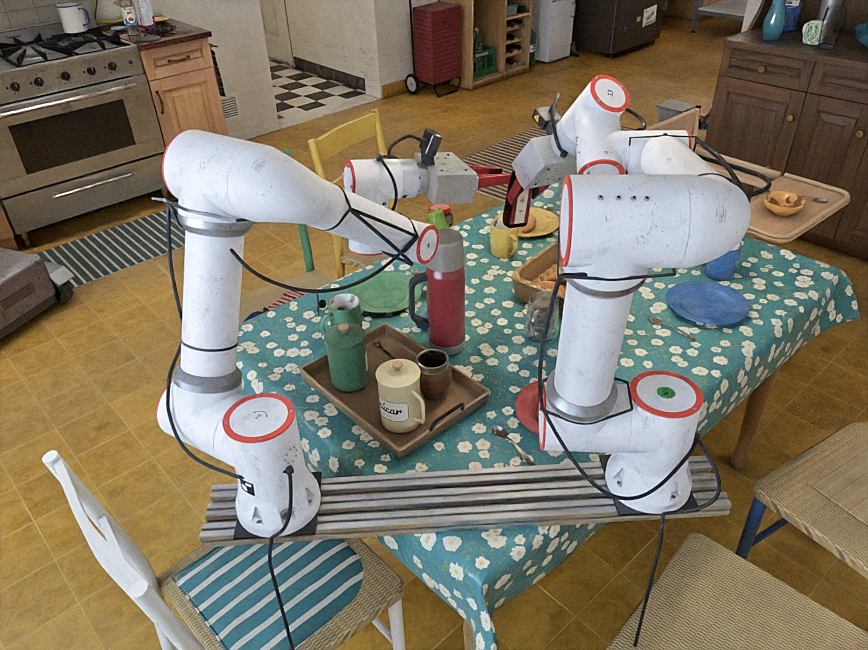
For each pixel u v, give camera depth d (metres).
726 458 2.368
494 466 1.359
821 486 1.668
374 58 5.557
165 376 2.839
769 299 1.793
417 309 1.815
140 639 1.908
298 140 4.987
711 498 1.241
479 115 5.285
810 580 1.982
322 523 1.230
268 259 3.597
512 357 1.637
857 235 3.302
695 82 5.748
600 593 1.971
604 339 0.979
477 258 2.020
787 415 2.528
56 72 3.514
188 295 1.125
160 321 3.166
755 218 2.179
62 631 1.936
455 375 1.558
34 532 2.218
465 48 5.663
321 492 1.290
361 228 1.173
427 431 1.395
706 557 1.523
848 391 2.621
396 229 1.229
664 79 5.846
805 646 1.354
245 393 1.632
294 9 6.196
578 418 1.100
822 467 1.721
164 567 2.093
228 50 4.683
